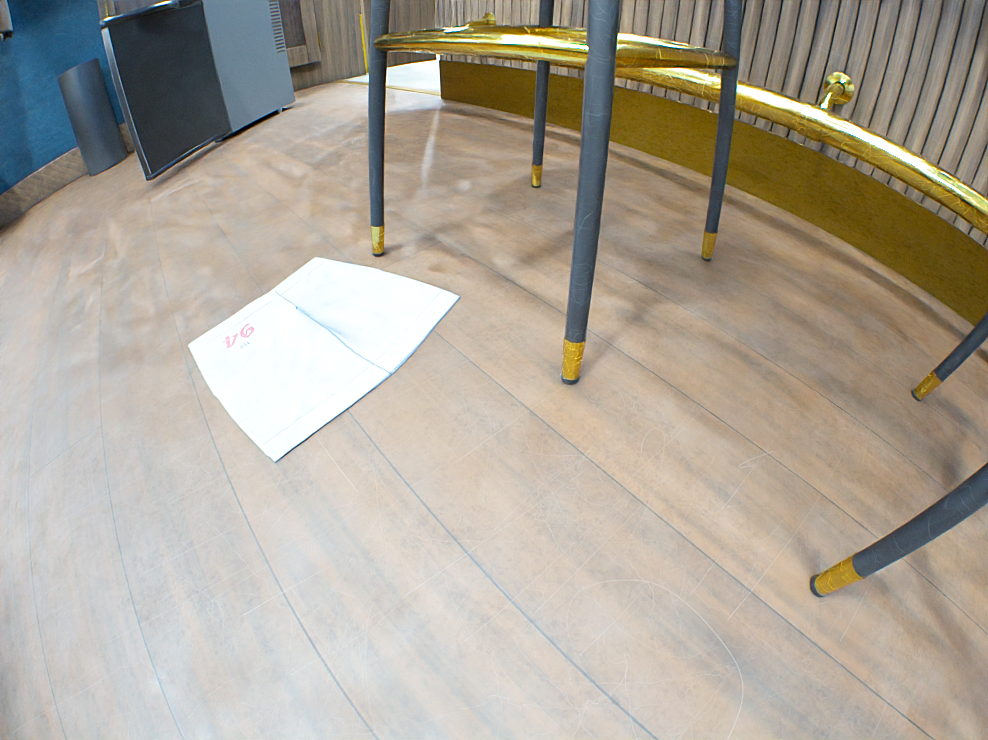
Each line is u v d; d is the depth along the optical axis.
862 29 0.417
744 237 0.623
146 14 0.626
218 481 0.317
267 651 0.230
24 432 0.333
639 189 0.733
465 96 1.230
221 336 0.442
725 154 0.443
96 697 0.176
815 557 0.272
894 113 0.463
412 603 0.261
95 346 0.439
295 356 0.418
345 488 0.320
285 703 0.208
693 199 0.718
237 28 0.986
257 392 0.384
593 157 0.268
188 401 0.377
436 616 0.256
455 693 0.222
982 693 0.154
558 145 0.908
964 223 0.446
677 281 0.521
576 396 0.387
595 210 0.293
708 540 0.289
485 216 0.635
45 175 1.088
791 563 0.271
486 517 0.306
